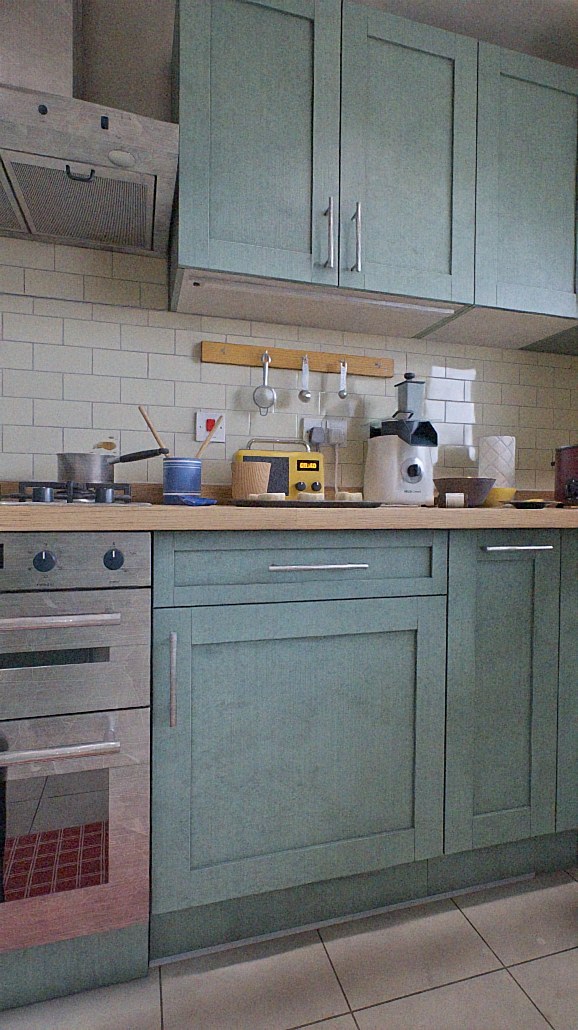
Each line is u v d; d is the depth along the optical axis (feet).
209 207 4.045
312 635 3.419
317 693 3.464
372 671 3.574
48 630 2.915
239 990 3.217
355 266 4.268
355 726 3.547
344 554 3.500
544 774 3.967
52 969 3.139
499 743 3.878
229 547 3.254
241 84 4.096
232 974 3.325
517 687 3.914
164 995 3.179
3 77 3.824
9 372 4.572
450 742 3.729
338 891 3.738
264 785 3.374
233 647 3.299
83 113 3.271
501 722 3.879
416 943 3.572
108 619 2.814
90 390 4.761
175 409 4.978
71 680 2.954
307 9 4.209
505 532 3.827
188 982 3.267
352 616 3.497
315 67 4.236
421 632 3.646
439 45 4.549
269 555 3.354
